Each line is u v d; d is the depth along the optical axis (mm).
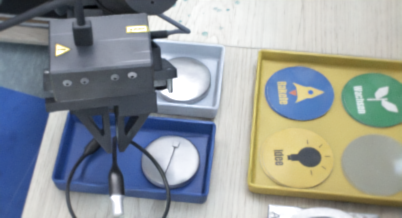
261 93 801
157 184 735
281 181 738
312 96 797
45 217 723
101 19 506
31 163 1791
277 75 812
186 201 726
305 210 667
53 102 596
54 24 502
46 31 1949
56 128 781
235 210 726
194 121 759
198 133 771
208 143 766
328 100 794
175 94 788
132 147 764
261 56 820
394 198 713
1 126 1851
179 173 736
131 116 648
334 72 818
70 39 495
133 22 505
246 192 738
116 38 496
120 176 604
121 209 593
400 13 870
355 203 730
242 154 762
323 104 791
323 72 818
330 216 664
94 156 758
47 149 766
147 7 550
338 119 783
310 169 746
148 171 737
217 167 754
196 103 795
